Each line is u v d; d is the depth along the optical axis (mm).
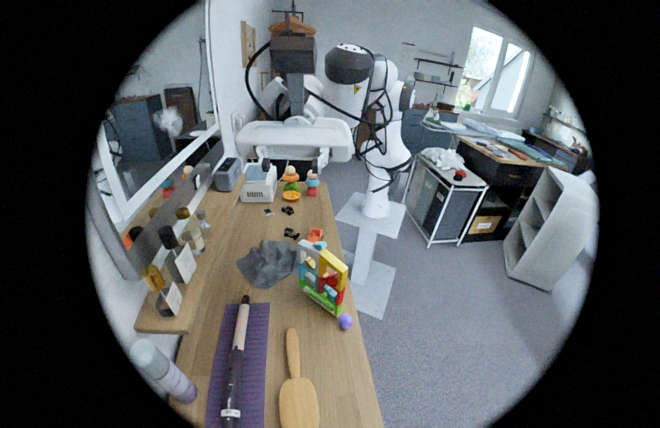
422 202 2086
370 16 2766
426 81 3192
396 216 1263
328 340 534
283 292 635
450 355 1222
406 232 2167
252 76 1437
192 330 508
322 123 400
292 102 385
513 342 1291
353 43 2741
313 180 1057
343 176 3083
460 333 1342
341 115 481
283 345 512
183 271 409
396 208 1334
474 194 1735
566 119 3438
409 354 1219
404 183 2514
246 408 391
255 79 1546
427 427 912
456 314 1458
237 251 746
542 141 4133
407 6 2736
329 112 484
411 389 1063
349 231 2095
